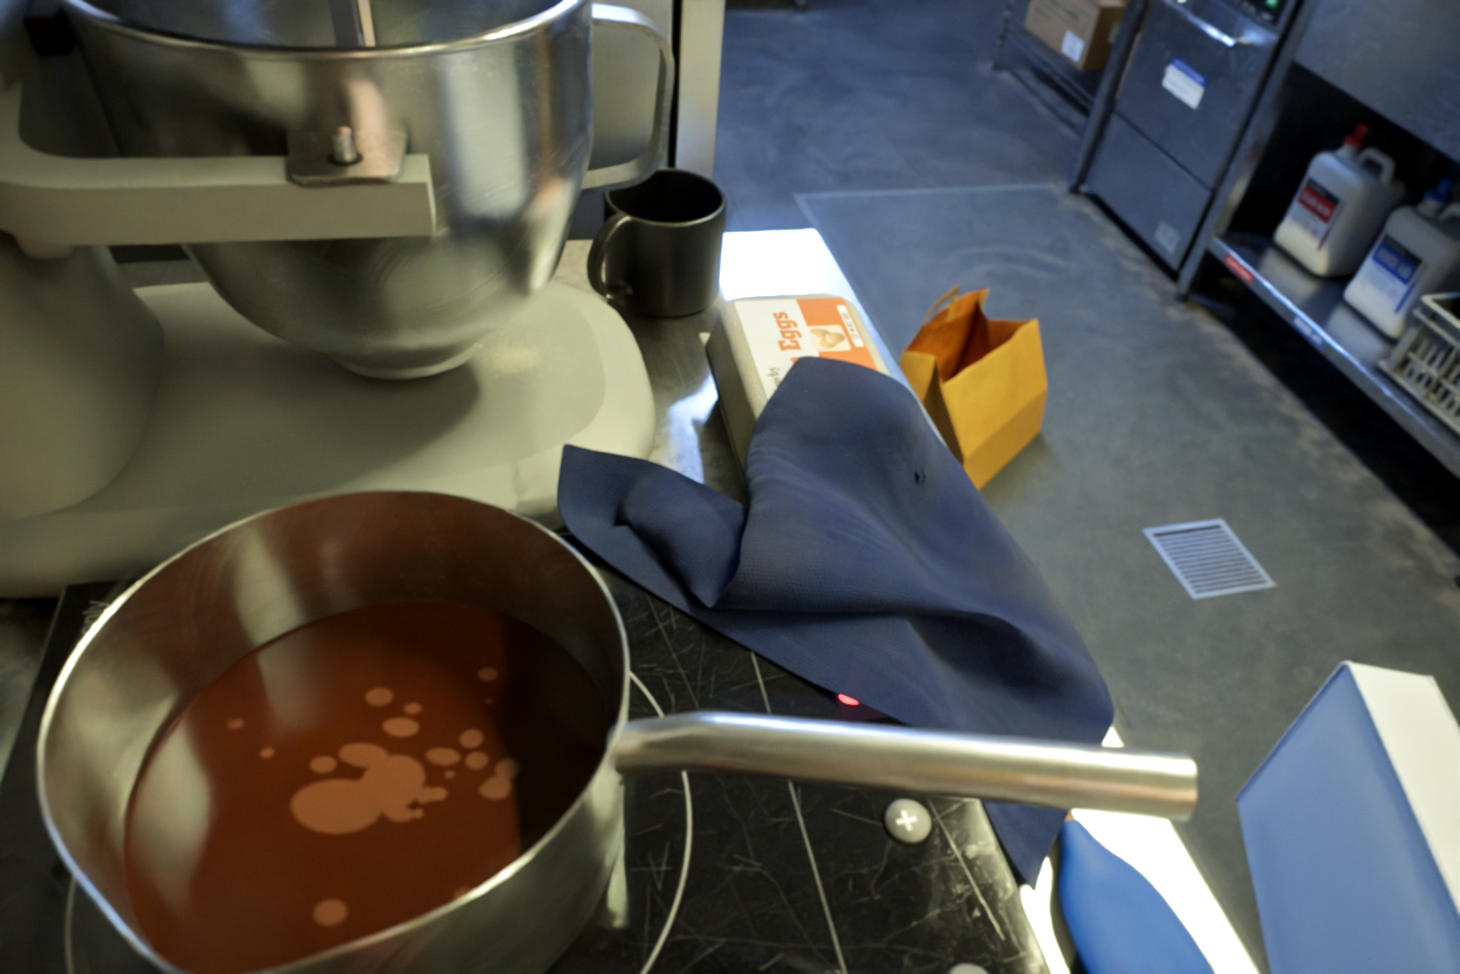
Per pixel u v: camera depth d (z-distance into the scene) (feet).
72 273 1.593
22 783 1.209
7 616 1.630
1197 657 5.645
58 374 1.550
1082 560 6.122
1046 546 6.183
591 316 2.120
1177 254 8.486
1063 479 6.655
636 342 2.327
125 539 1.583
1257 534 6.432
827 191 9.343
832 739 0.964
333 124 1.240
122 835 1.063
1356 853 2.812
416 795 1.131
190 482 1.664
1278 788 3.312
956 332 6.754
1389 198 7.187
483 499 1.718
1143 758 0.938
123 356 1.733
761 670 1.425
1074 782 0.931
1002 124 10.826
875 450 1.819
